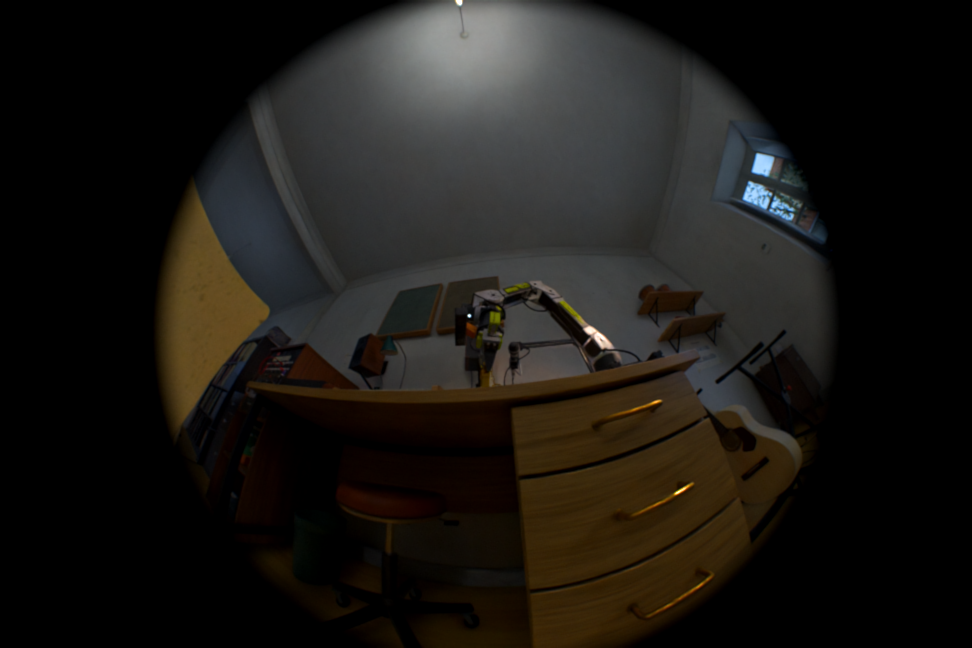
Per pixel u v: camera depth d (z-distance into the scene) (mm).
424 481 655
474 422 403
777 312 550
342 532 337
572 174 1589
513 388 309
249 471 224
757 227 578
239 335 170
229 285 126
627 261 2140
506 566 424
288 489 358
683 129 814
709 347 1029
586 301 1582
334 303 2150
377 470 675
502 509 564
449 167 1505
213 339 107
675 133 919
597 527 150
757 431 244
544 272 1997
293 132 651
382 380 1152
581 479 205
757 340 787
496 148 1389
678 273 1833
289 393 314
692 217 1340
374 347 1118
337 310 1986
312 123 692
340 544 296
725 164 634
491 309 490
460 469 698
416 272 2359
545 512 180
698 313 1326
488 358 394
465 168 1533
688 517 112
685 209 1398
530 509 186
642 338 1216
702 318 984
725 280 1120
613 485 188
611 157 1374
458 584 352
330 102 605
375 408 332
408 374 1207
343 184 1372
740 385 721
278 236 1508
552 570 118
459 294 1716
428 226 1994
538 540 152
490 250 2321
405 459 727
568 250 2318
